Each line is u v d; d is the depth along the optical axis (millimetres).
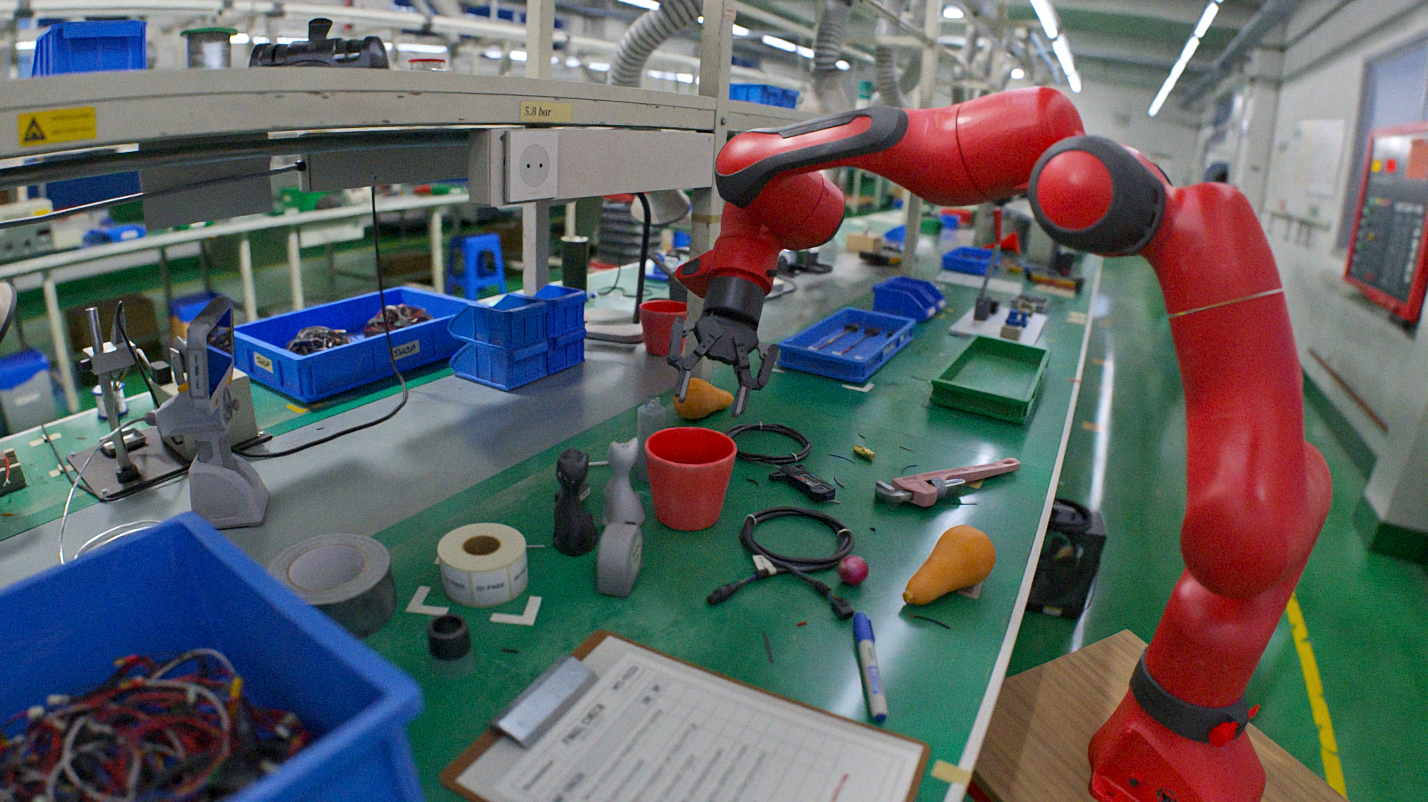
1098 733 699
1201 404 547
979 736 548
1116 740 636
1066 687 798
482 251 5297
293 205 3820
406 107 654
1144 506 2619
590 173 917
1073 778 661
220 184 856
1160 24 7964
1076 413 3589
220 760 345
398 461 965
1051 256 2930
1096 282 2797
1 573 599
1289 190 5378
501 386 1238
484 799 465
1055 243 2905
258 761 367
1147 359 4728
